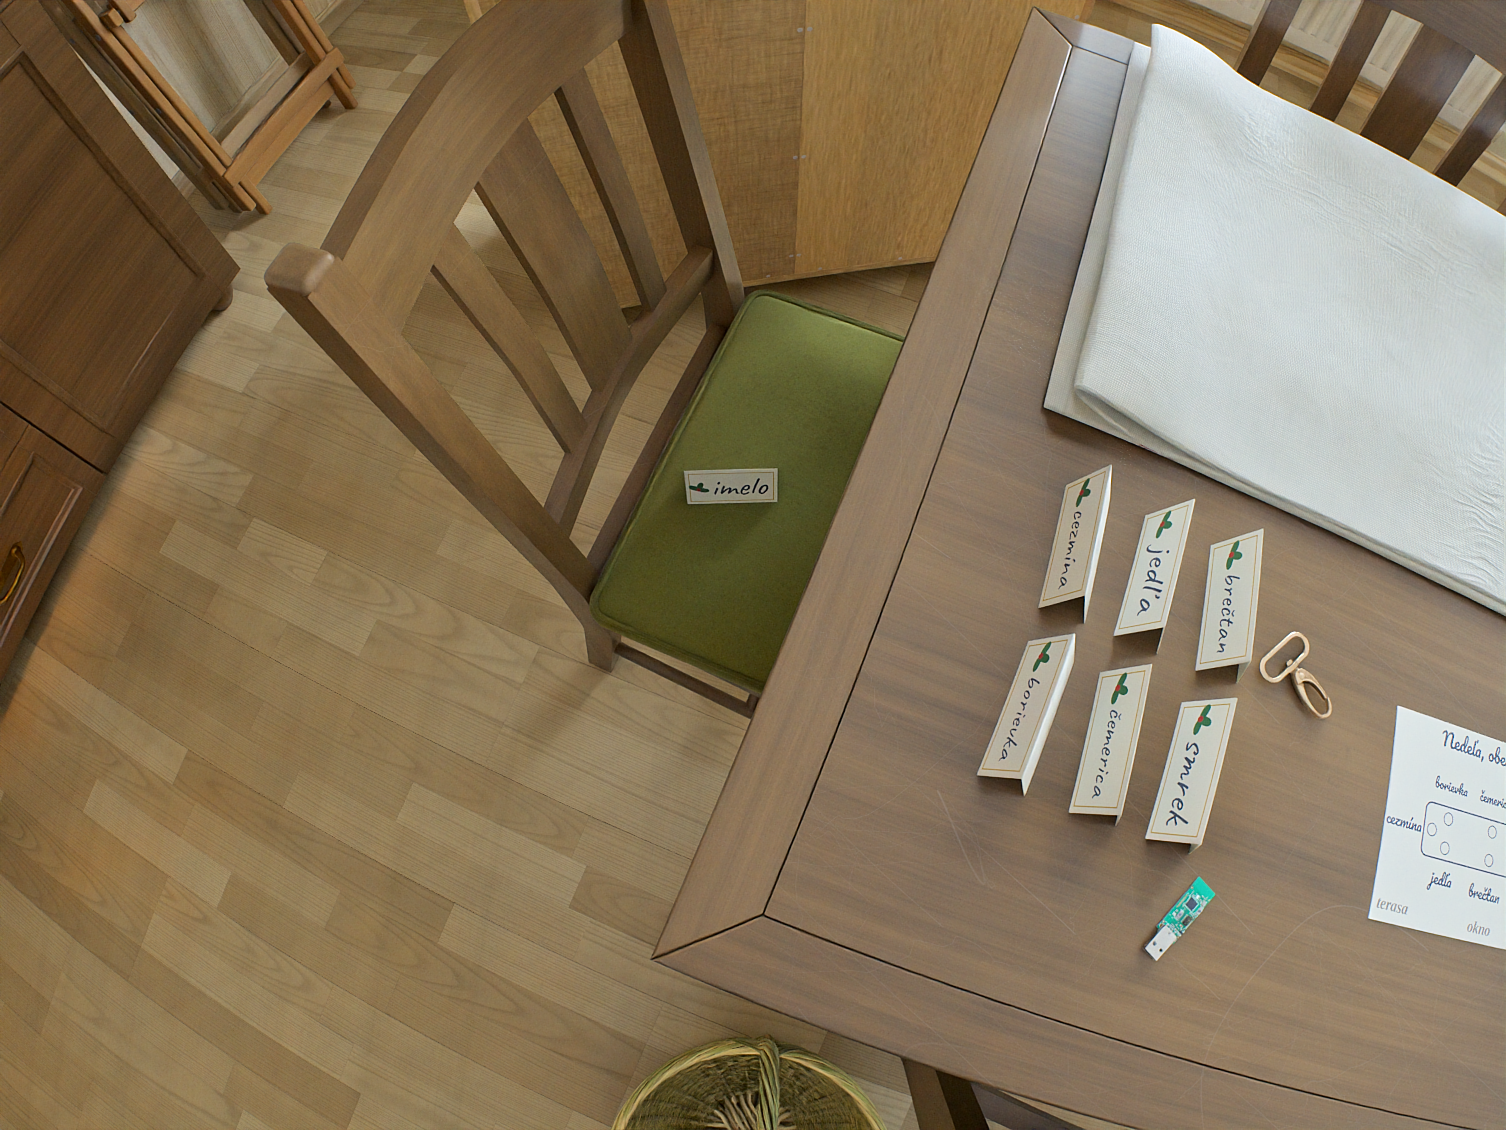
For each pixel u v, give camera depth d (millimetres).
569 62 558
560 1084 1093
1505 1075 404
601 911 1173
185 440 1434
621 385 801
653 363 1453
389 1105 1077
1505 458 531
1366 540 523
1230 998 438
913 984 449
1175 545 491
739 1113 1073
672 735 1253
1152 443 546
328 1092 1081
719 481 824
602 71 930
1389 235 603
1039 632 513
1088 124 653
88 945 1139
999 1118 586
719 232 834
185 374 1483
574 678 1282
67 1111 1043
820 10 896
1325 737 486
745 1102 1082
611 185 666
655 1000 1132
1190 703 488
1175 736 487
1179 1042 431
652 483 872
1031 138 646
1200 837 430
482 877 1189
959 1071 433
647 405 1427
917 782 486
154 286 1282
